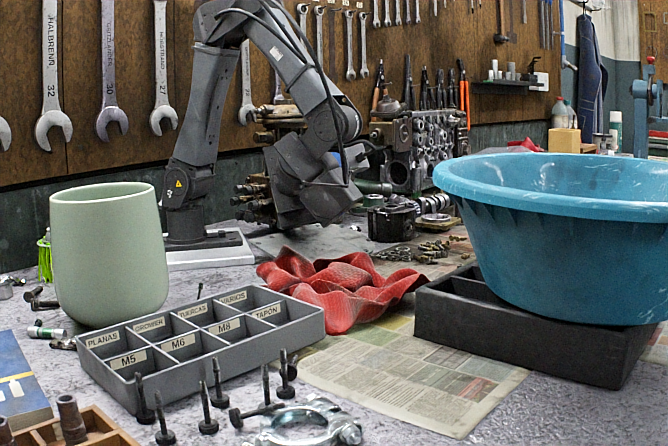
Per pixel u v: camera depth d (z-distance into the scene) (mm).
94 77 921
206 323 654
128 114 986
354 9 1411
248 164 1244
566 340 493
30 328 605
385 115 1327
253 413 443
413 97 1628
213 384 515
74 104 900
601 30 3332
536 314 517
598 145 2359
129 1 944
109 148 966
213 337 556
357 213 1238
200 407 479
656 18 3345
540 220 441
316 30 1317
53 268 619
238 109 1178
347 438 417
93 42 906
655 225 401
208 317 657
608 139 2335
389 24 1508
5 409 415
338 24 1374
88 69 909
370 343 606
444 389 500
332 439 414
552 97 2557
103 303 601
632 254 421
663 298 443
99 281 596
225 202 1210
